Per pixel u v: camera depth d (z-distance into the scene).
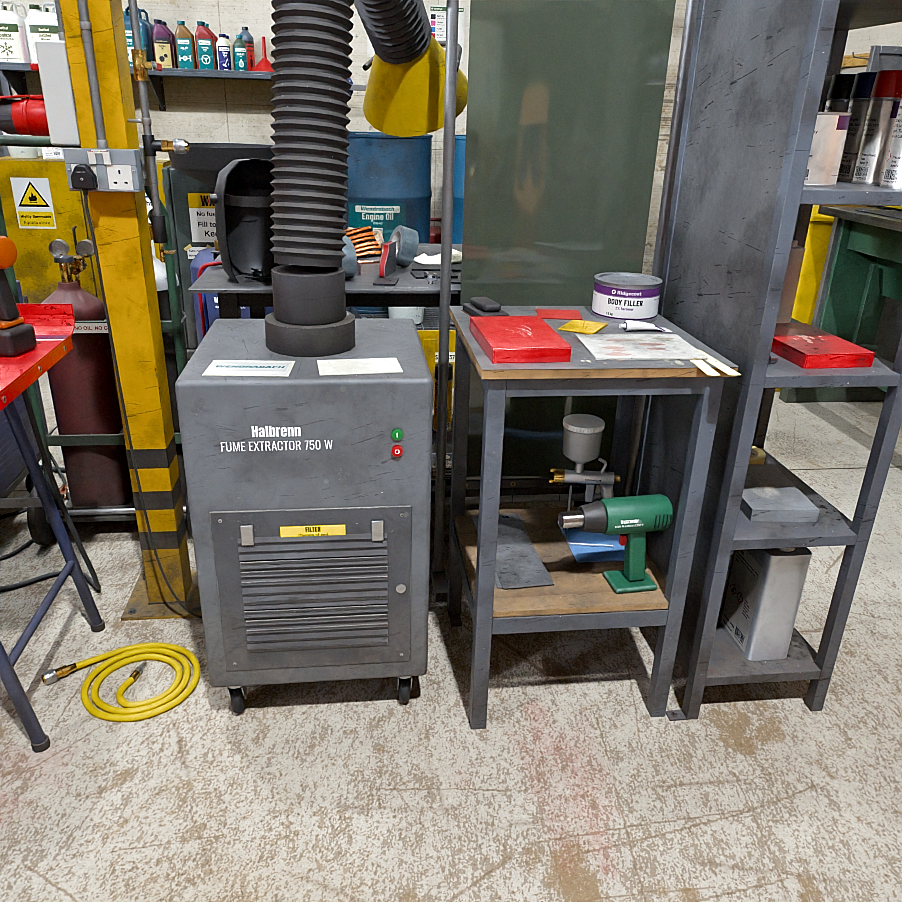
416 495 1.569
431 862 1.446
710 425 1.524
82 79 1.635
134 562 2.363
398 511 1.575
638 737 1.753
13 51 4.030
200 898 1.367
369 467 1.532
